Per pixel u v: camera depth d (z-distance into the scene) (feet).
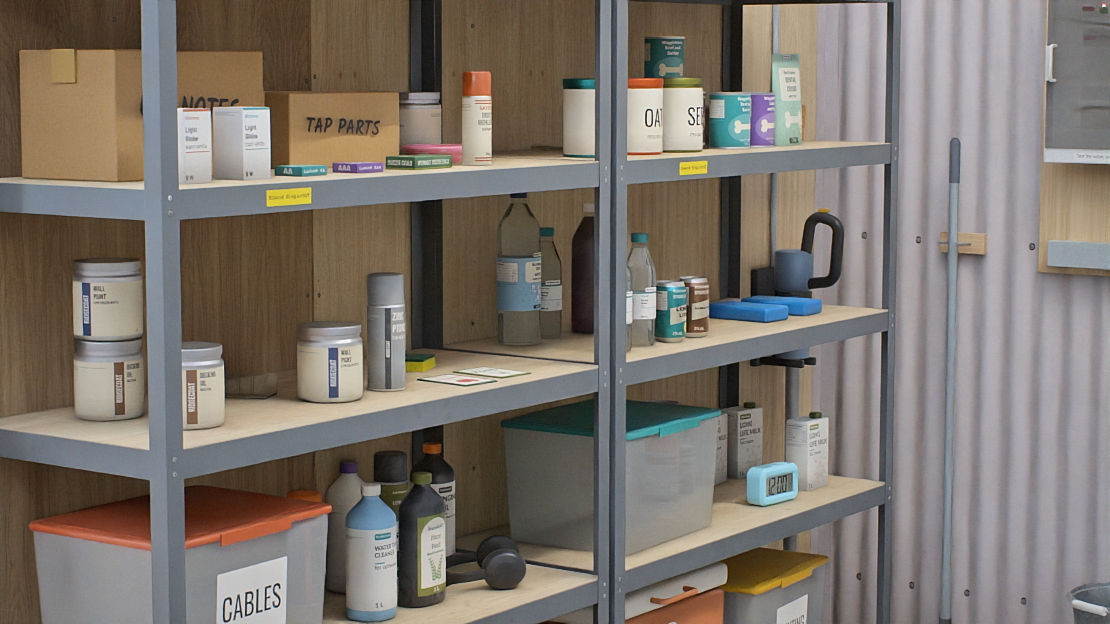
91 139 11.094
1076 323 17.447
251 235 13.053
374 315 12.440
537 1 15.202
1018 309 17.727
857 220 18.524
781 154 15.104
